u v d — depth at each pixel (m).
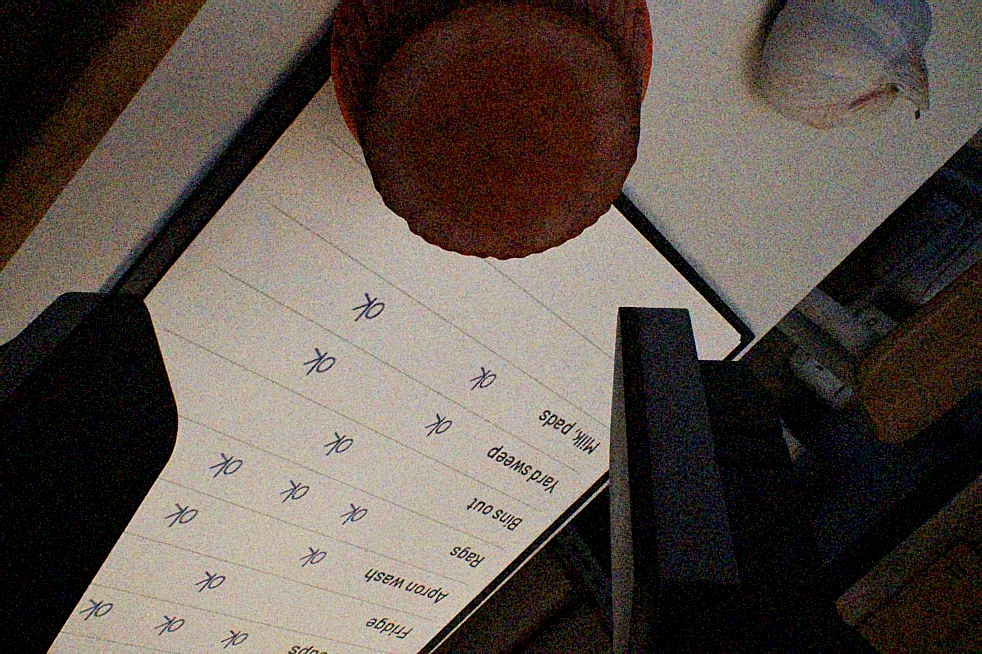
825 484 1.650
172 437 0.099
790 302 0.361
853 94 0.250
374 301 0.264
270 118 0.218
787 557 0.059
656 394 0.069
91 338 0.082
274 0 0.205
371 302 0.263
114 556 0.279
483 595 0.386
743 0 0.262
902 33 0.241
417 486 0.322
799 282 0.356
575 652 1.397
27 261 0.216
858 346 0.969
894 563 1.131
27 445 0.072
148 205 0.221
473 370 0.299
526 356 0.306
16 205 0.164
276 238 0.237
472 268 0.272
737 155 0.299
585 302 0.303
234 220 0.228
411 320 0.274
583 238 0.285
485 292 0.280
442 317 0.279
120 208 0.219
